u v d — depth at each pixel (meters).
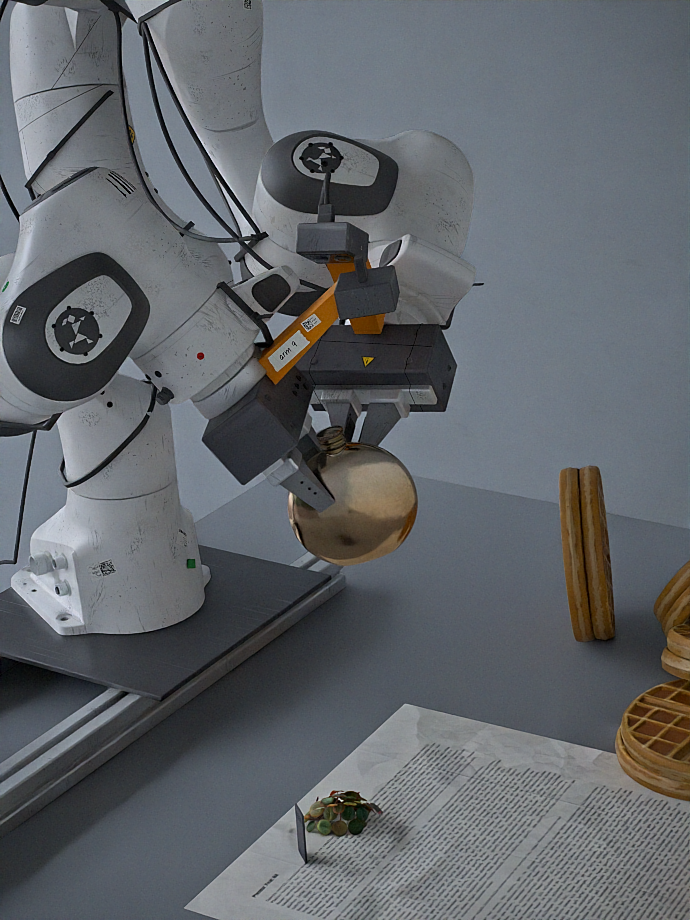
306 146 1.598
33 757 1.784
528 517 2.299
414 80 3.092
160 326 1.415
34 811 1.760
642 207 2.966
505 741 1.833
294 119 3.235
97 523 1.953
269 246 1.637
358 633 2.052
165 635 1.971
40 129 1.866
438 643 2.021
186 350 1.420
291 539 2.280
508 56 2.993
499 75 3.012
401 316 1.552
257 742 1.857
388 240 1.578
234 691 1.952
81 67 1.862
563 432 3.179
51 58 1.859
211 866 1.671
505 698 1.908
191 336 1.418
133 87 3.384
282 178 1.588
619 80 2.912
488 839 1.684
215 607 2.023
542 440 3.206
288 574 2.086
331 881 1.640
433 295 1.548
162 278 1.411
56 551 2.011
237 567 2.109
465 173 1.635
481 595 2.118
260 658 2.013
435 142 1.636
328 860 1.669
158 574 1.976
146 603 1.975
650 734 1.761
